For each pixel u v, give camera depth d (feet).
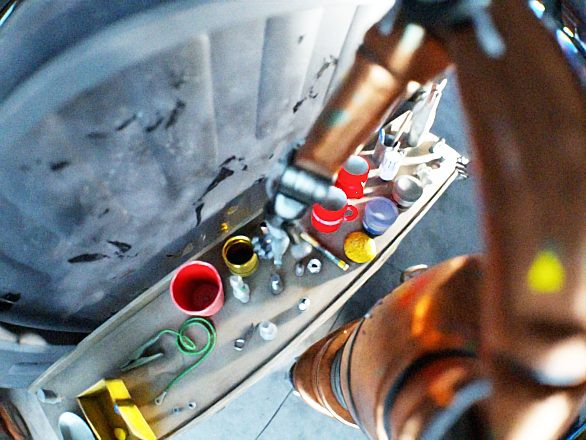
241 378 1.568
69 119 0.615
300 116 1.735
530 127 0.264
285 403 3.702
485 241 0.365
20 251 0.744
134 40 0.465
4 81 0.299
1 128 0.308
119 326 1.679
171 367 1.567
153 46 0.518
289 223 1.357
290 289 1.922
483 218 0.370
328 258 2.064
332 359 2.698
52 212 0.791
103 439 1.043
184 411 1.410
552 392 0.169
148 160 1.064
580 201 0.199
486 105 0.330
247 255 2.055
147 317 1.741
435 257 5.181
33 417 2.466
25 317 0.985
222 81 1.010
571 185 0.211
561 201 0.227
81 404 1.127
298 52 1.147
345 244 2.088
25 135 0.492
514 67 0.268
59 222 0.858
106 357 1.536
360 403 1.110
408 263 5.100
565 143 0.214
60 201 0.796
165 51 0.695
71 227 0.940
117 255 1.424
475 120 0.359
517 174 0.292
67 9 0.331
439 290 0.995
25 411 2.425
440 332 0.870
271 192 1.333
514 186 0.297
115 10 0.459
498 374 0.277
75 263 1.140
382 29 0.549
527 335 0.243
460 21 0.338
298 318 1.808
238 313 1.810
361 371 1.132
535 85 0.241
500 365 0.287
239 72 1.031
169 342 1.660
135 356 1.535
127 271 1.660
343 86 0.745
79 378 1.399
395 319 1.042
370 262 2.054
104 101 0.679
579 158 0.197
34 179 0.625
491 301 0.336
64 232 0.920
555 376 0.181
